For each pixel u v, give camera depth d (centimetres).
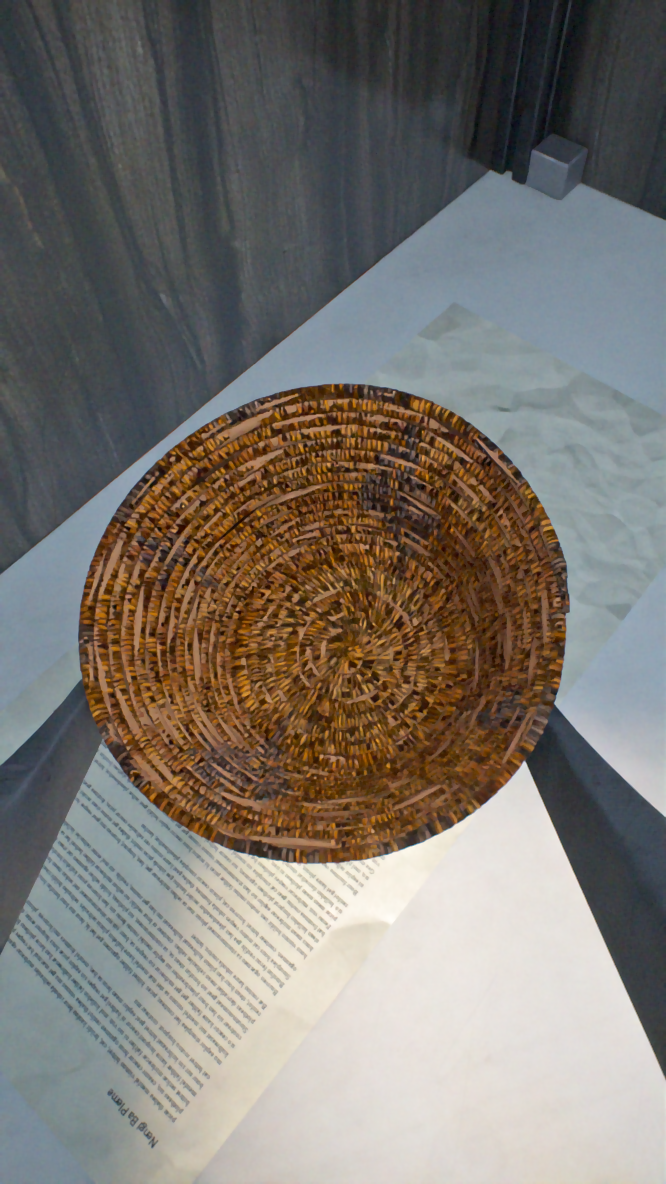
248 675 19.0
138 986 44.9
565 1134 41.2
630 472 61.9
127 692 15.7
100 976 45.2
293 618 19.2
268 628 19.2
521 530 15.5
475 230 76.3
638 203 77.3
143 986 44.9
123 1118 41.8
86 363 53.7
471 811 13.8
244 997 44.6
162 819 49.5
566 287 72.3
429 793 14.9
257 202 57.8
